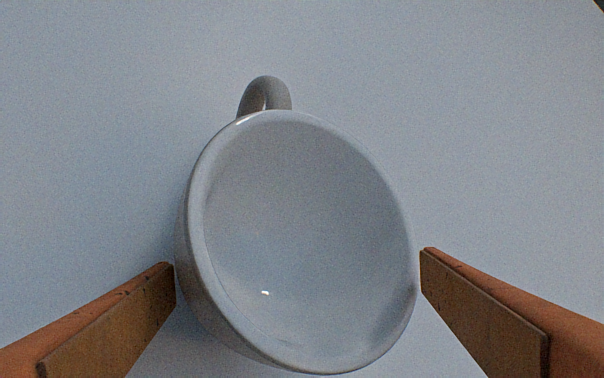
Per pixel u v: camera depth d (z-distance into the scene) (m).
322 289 0.146
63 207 0.132
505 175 0.270
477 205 0.243
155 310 0.107
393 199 0.138
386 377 0.169
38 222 0.127
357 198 0.144
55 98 0.143
